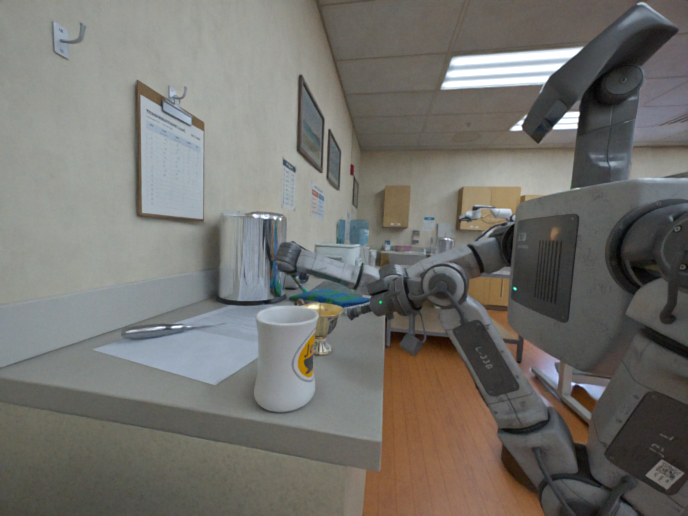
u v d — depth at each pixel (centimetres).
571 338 39.1
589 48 38.1
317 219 230.7
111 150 58.4
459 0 188.2
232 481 34.1
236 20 100.5
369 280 72.4
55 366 43.4
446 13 199.2
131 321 63.1
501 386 36.1
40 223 47.3
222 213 84.0
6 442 40.5
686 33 210.2
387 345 271.7
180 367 44.4
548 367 245.5
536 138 54.1
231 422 33.7
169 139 71.3
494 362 36.6
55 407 38.5
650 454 27.8
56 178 49.2
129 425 36.5
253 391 38.7
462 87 291.9
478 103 324.6
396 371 224.2
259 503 33.6
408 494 117.2
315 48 198.3
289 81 153.3
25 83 44.6
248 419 33.2
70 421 38.2
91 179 54.8
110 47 57.2
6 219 43.2
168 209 72.1
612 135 43.1
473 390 201.2
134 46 62.3
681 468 26.6
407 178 507.4
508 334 262.5
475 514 110.2
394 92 307.6
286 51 146.9
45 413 38.9
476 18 202.5
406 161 505.8
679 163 433.5
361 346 56.3
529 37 219.0
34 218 46.5
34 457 39.7
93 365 44.1
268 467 33.1
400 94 311.9
